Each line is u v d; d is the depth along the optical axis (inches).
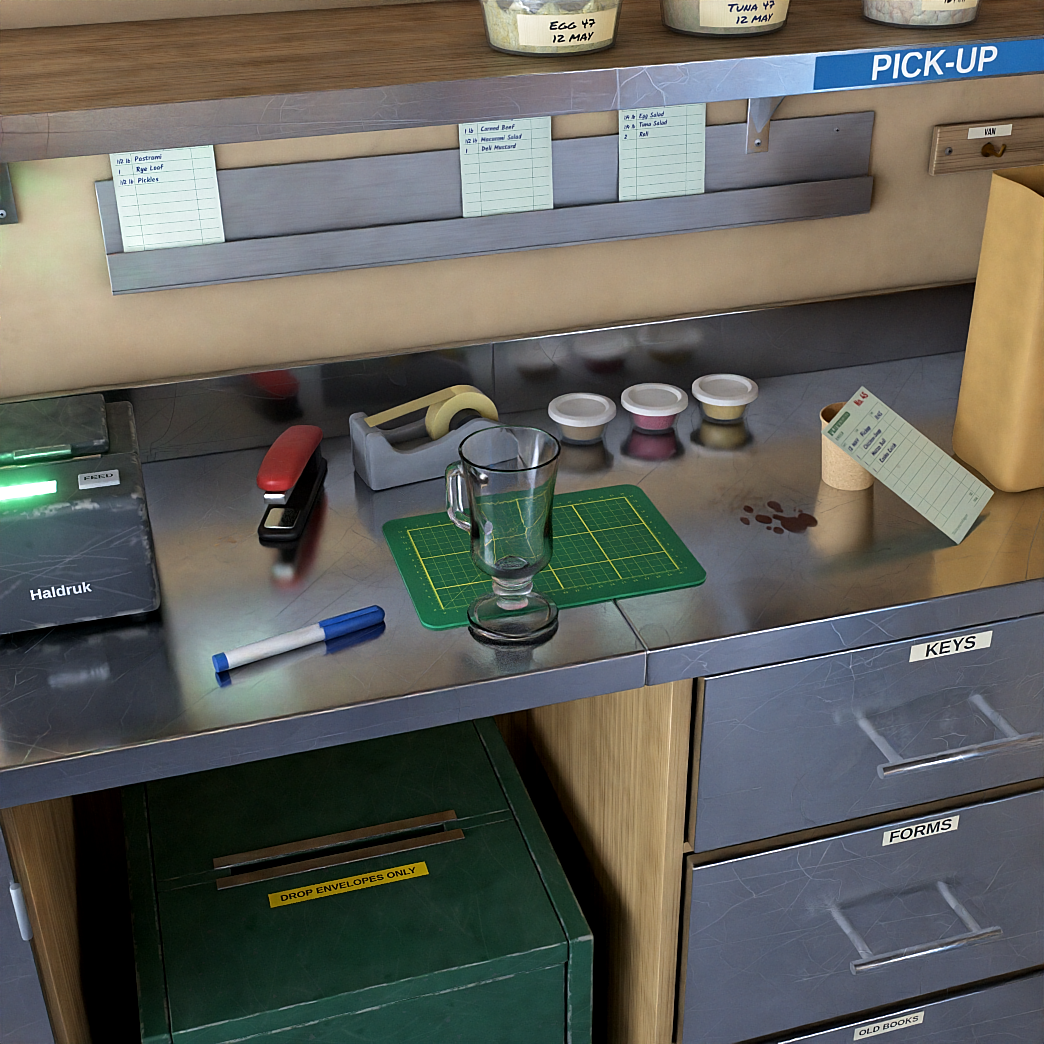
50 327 51.22
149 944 51.01
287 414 54.82
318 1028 49.48
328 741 41.27
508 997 51.47
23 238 49.50
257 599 45.78
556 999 52.24
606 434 55.79
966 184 59.23
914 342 61.55
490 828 56.07
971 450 52.72
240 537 49.20
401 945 50.84
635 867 52.11
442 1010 50.82
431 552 48.00
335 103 38.54
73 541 42.72
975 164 58.36
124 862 62.72
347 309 54.10
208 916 52.16
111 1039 60.12
